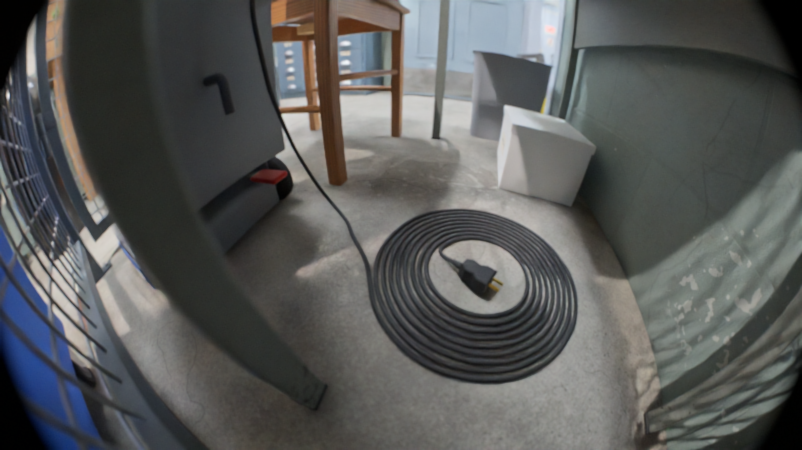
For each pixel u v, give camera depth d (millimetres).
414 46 1482
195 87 170
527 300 287
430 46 1459
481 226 402
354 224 409
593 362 202
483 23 1256
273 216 422
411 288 300
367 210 443
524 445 144
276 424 157
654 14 129
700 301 126
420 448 153
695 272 146
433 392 199
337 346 236
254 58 236
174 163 50
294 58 1588
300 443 146
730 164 87
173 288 54
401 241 369
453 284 312
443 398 194
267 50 251
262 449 132
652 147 253
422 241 369
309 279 310
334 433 160
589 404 162
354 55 1501
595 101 448
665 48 158
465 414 179
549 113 802
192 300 63
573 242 382
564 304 269
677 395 104
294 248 356
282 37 554
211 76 173
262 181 363
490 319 267
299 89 1764
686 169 174
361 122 977
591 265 333
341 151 478
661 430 94
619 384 169
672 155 203
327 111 411
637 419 123
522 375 201
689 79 129
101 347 70
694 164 156
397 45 602
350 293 296
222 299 78
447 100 1601
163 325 208
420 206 458
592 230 412
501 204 474
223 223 308
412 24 1373
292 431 155
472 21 1267
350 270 327
